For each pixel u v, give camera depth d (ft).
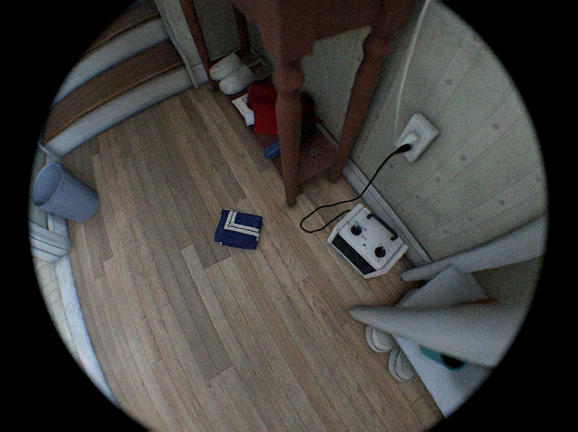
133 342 2.576
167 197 3.303
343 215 3.144
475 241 1.814
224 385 2.411
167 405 2.310
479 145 1.402
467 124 1.408
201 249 3.008
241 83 3.207
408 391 2.329
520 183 1.240
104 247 3.035
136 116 3.942
